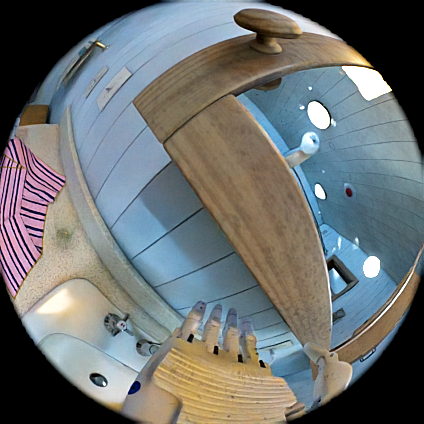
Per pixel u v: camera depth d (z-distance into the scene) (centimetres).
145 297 26.5
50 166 18.0
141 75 14.4
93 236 24.9
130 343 18.3
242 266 21.3
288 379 44.5
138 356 16.9
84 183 22.8
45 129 12.9
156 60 12.9
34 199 11.8
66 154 20.9
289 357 32.3
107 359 13.8
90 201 23.2
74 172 21.4
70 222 22.5
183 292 25.8
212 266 22.3
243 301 23.6
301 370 46.4
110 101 16.9
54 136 18.5
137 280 25.1
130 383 11.5
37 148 11.3
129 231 24.0
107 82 15.1
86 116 18.7
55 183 19.7
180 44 10.9
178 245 22.5
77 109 18.4
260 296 22.6
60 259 16.0
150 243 23.6
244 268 21.3
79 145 21.4
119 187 21.8
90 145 20.7
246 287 22.4
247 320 12.4
